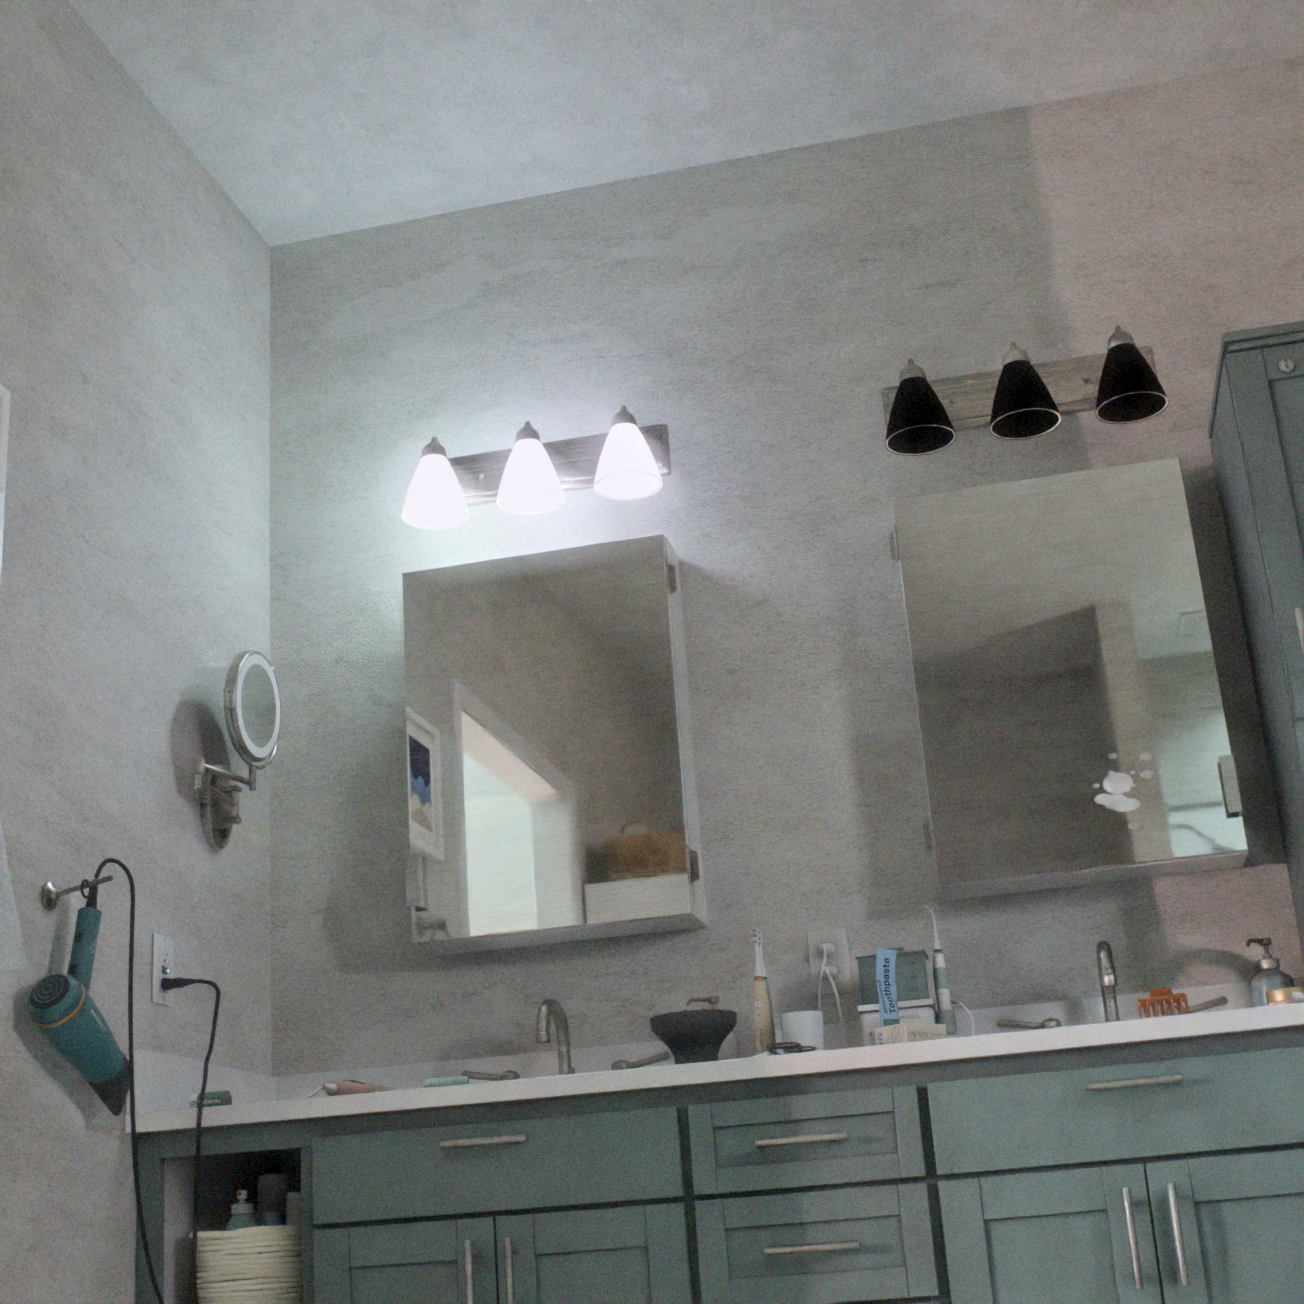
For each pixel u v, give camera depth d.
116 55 3.293
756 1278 2.561
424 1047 3.325
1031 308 3.502
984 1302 2.485
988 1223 2.522
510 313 3.755
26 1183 2.527
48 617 2.806
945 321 3.534
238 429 3.637
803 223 3.668
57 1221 2.590
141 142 3.364
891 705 3.326
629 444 3.422
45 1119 2.599
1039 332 3.483
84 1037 2.568
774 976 3.224
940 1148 2.560
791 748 3.343
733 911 3.275
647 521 3.545
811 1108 2.616
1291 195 3.454
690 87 3.511
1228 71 3.563
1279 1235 2.435
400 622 3.596
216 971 3.209
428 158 3.673
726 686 3.407
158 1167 2.825
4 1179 2.475
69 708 2.832
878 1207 2.554
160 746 3.118
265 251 3.909
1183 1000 2.549
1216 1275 2.437
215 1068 3.105
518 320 3.746
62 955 2.709
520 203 3.832
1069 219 3.541
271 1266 2.785
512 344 3.732
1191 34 3.451
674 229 3.730
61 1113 2.643
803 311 3.608
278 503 3.740
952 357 3.507
